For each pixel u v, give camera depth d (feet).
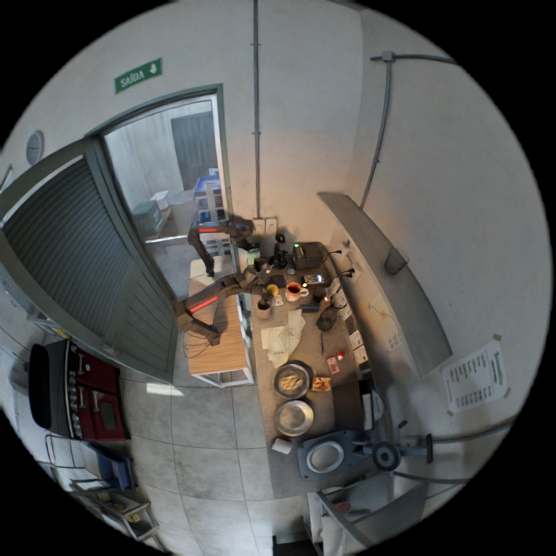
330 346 3.073
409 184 1.648
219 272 4.338
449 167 0.913
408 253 1.954
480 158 0.431
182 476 2.757
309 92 1.810
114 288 3.031
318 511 1.262
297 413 2.323
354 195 3.074
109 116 1.411
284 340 3.105
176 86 1.464
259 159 2.820
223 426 4.183
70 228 1.731
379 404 1.869
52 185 1.100
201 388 4.965
